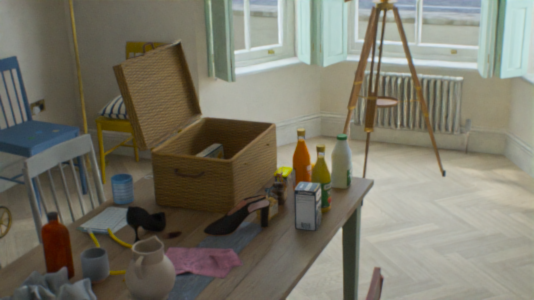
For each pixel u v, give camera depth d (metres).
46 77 5.260
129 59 2.759
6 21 4.843
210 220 2.681
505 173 5.014
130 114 2.727
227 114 5.326
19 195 4.889
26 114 4.882
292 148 5.597
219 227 2.552
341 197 2.841
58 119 5.431
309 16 5.261
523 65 4.918
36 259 2.437
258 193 2.900
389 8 4.511
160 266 2.115
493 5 4.739
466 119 5.312
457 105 5.245
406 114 5.426
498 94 5.237
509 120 5.253
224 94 5.265
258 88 5.422
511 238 4.120
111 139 5.557
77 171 5.270
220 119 3.115
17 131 4.685
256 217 2.694
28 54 5.066
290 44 5.657
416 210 4.499
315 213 2.549
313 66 5.663
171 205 2.797
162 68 2.967
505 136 5.295
